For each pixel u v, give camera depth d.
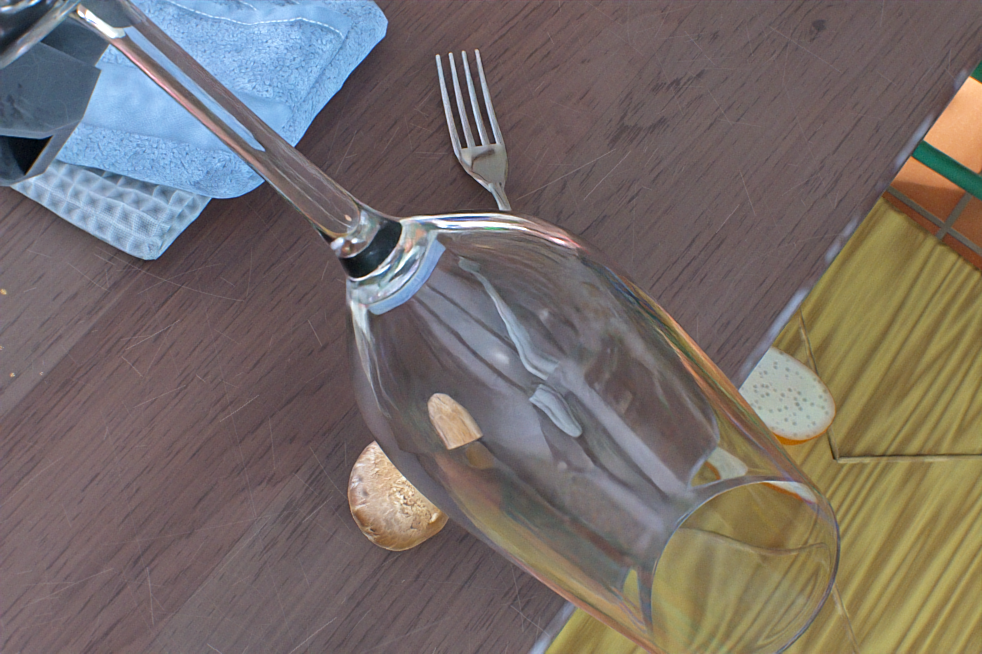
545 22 0.946
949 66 0.975
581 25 0.949
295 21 0.850
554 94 0.929
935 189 1.857
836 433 1.216
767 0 0.974
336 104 0.906
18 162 0.342
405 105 0.912
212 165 0.822
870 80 0.963
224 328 0.848
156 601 0.790
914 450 1.219
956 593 1.182
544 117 0.922
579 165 0.914
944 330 1.261
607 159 0.918
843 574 1.175
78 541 0.796
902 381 1.239
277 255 0.867
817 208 0.925
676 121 0.934
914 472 1.213
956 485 1.214
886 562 1.183
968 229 1.844
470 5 0.943
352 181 0.890
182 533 0.804
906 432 1.224
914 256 1.282
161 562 0.798
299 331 0.853
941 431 1.229
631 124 0.929
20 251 0.847
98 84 0.831
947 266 1.283
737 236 0.911
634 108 0.933
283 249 0.869
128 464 0.813
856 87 0.960
